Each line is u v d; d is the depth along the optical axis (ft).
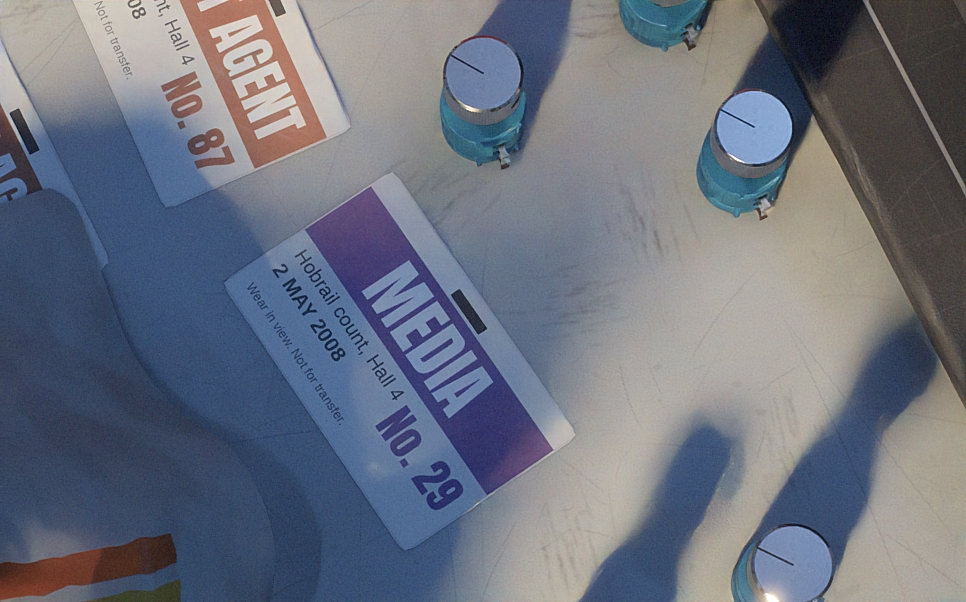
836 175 2.375
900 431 2.327
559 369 2.339
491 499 2.315
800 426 2.328
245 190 2.374
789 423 2.329
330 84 2.391
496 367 2.337
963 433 2.327
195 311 2.351
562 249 2.362
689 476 2.319
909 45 2.346
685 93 2.392
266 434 2.328
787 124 2.236
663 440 2.326
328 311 2.348
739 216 2.368
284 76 2.393
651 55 2.399
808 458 2.322
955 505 2.313
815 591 2.154
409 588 2.299
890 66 2.342
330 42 2.402
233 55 2.397
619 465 2.321
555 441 2.323
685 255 2.360
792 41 2.348
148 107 2.387
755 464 2.321
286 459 2.323
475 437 2.324
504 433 2.324
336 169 2.378
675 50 2.400
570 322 2.348
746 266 2.358
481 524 2.311
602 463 2.322
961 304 2.297
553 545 2.307
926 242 2.308
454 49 2.251
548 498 2.315
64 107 2.390
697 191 2.373
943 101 2.335
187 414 2.332
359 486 2.316
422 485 2.315
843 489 2.317
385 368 2.337
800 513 2.312
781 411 2.331
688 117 2.387
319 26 2.405
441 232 2.365
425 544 2.307
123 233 2.366
